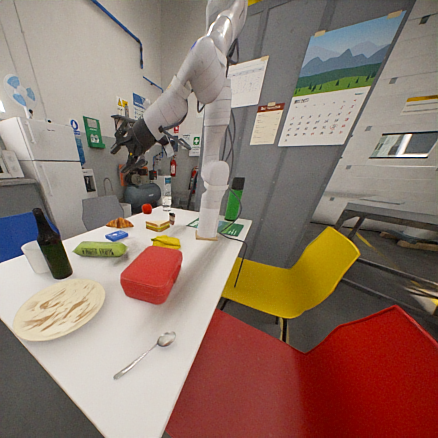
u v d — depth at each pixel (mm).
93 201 1397
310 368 504
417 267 1948
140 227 938
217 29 370
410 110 2286
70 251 676
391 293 1543
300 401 465
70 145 1972
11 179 1716
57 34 2057
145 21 3043
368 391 346
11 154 1705
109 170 3239
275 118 1029
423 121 2271
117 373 285
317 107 922
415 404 271
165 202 1200
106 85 2746
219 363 570
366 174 2733
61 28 2074
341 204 3037
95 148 2875
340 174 2885
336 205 3078
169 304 428
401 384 300
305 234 2836
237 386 514
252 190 1260
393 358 328
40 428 734
